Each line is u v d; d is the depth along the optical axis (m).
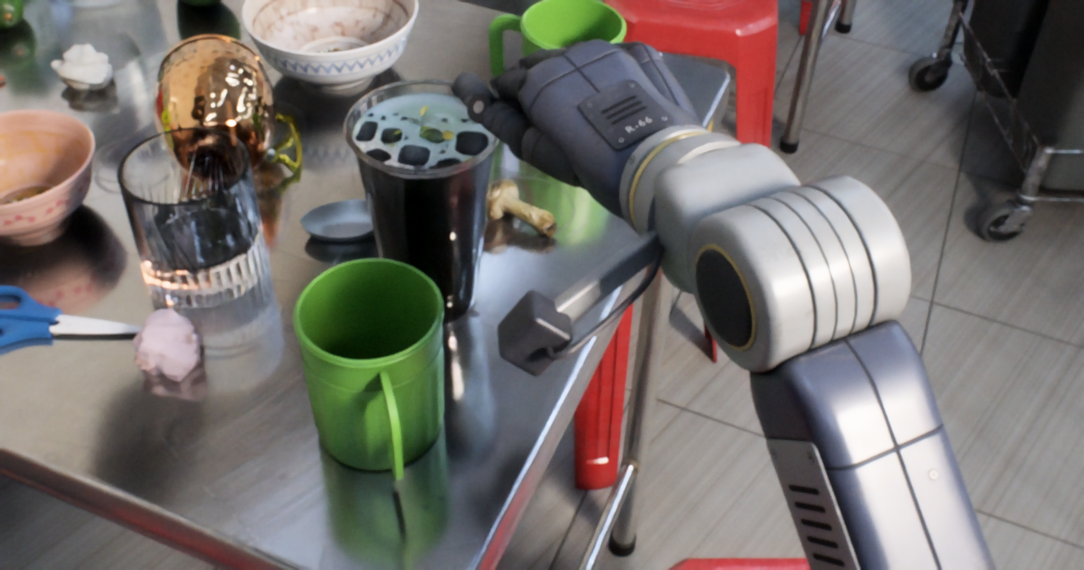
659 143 0.493
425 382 0.612
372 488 0.634
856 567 0.398
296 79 0.908
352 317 0.660
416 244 0.671
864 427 0.400
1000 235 1.961
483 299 0.756
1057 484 1.565
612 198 0.515
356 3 0.994
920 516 0.400
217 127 0.781
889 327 0.420
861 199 0.418
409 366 0.592
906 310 1.824
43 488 0.659
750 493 1.532
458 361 0.711
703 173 0.461
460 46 1.006
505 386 0.697
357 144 0.653
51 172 0.817
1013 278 1.896
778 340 0.399
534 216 0.798
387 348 0.683
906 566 0.395
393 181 0.635
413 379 0.600
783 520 1.500
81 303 0.737
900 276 0.413
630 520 1.393
